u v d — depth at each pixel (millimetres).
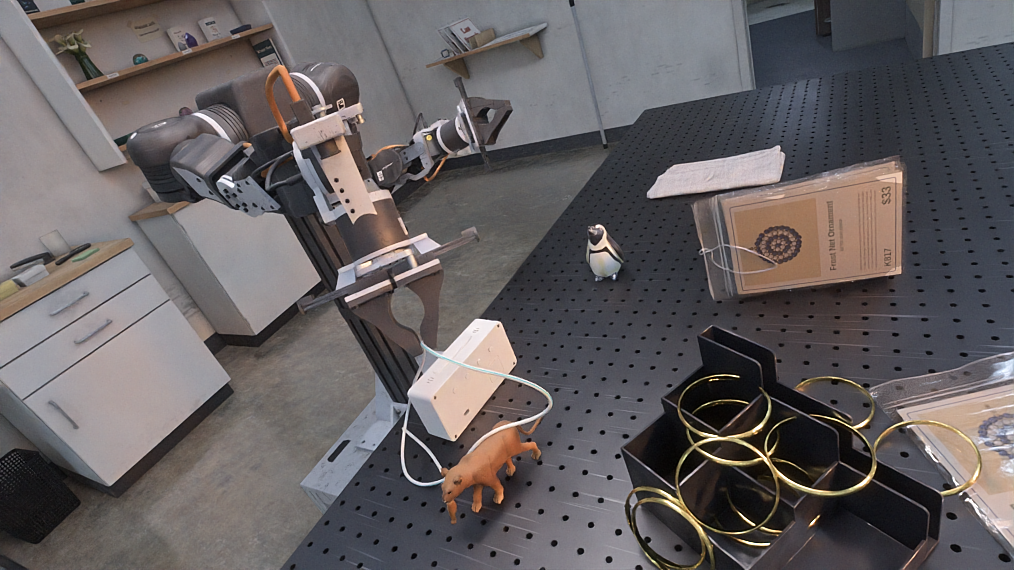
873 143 877
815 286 631
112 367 2093
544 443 564
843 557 376
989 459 397
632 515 416
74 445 1980
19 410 1986
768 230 596
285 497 1838
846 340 546
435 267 479
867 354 523
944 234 633
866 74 1145
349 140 461
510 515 502
